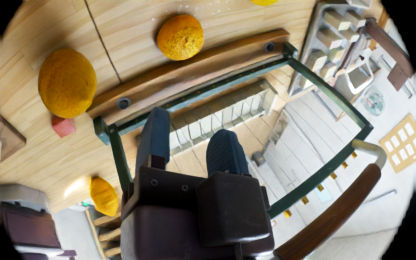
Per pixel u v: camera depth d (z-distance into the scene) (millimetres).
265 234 88
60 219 1257
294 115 3020
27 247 259
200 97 334
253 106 496
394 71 454
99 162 448
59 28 174
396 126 1217
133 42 257
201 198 100
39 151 306
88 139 366
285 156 3746
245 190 98
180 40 255
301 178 3446
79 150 375
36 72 197
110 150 434
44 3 134
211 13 275
